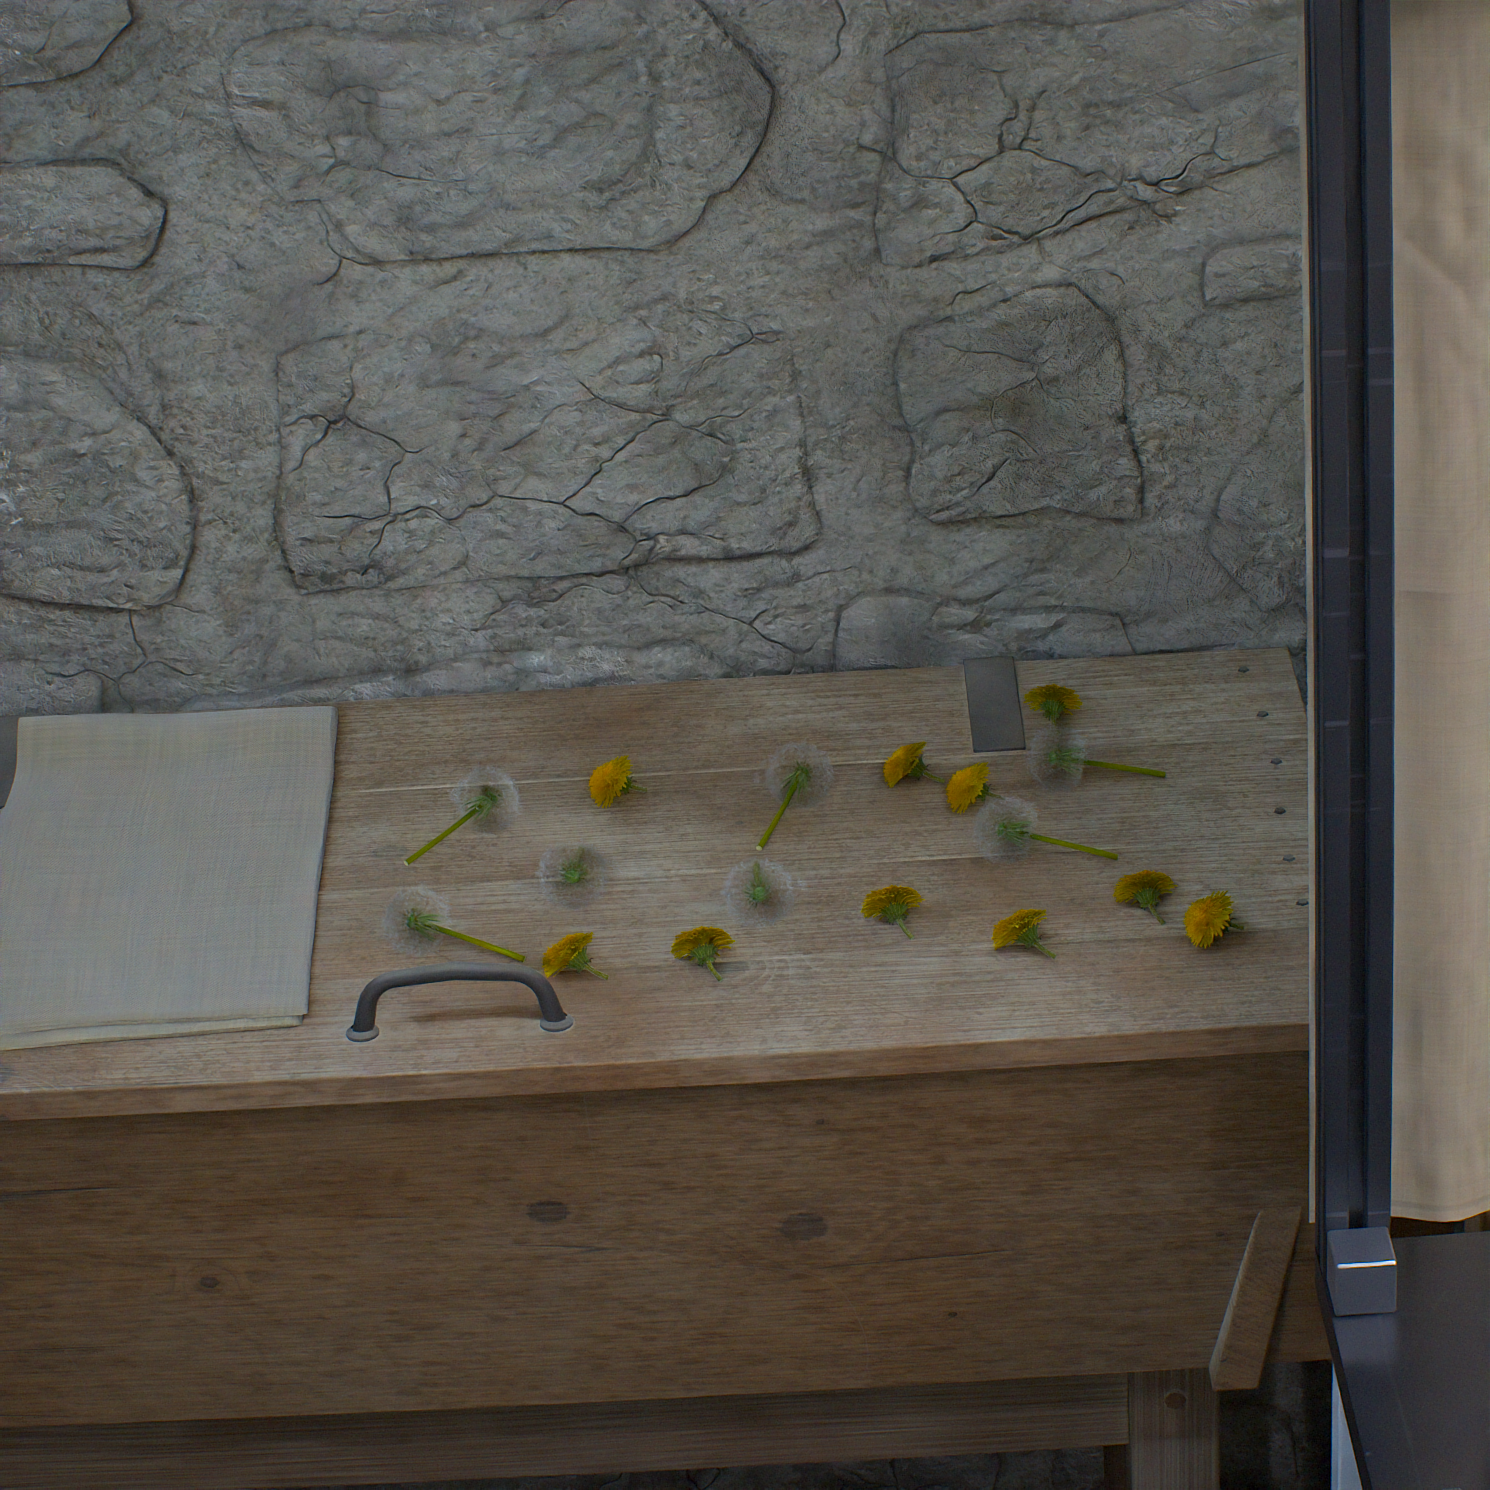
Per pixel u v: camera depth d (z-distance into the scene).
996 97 2.948
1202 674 3.007
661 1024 2.610
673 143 2.959
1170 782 2.860
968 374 3.037
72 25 2.924
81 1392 2.769
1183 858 2.761
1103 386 3.045
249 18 2.928
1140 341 3.035
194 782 2.940
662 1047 2.585
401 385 3.040
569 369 3.039
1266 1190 2.669
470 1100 2.611
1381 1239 2.467
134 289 3.015
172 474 3.070
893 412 3.058
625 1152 2.640
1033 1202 2.672
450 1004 2.649
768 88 2.940
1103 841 2.789
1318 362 2.249
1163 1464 2.839
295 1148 2.634
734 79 2.936
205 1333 2.735
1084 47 2.932
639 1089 2.582
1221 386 3.048
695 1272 2.706
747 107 2.945
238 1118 2.618
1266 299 3.018
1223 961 2.635
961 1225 2.683
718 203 2.985
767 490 3.078
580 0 2.918
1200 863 2.753
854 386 3.049
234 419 3.058
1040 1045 2.568
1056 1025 2.578
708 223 2.991
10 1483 2.862
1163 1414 2.821
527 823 2.866
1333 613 2.308
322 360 3.032
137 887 2.803
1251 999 2.591
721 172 2.966
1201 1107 2.624
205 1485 2.861
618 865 2.803
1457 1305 2.463
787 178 2.979
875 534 3.101
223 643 3.136
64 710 3.149
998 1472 3.463
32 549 3.091
